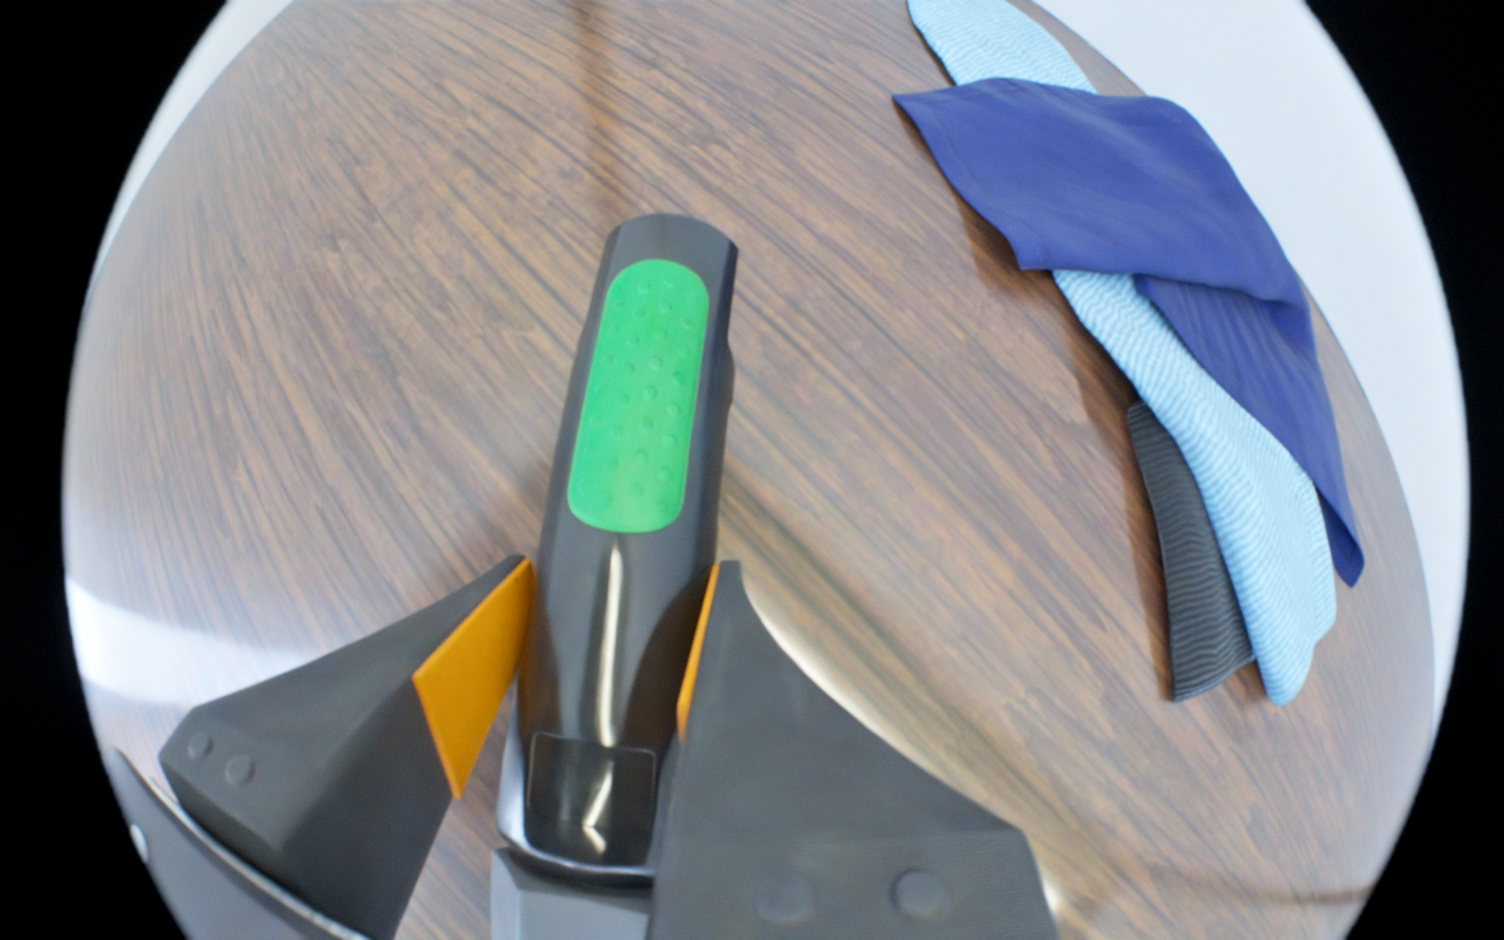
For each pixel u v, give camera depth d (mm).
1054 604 137
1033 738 128
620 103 162
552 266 145
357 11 175
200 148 149
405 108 156
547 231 147
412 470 128
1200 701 135
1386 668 149
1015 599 136
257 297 134
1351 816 129
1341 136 115
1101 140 165
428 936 101
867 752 56
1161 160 161
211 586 112
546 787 81
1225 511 132
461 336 137
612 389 99
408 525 125
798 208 157
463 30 169
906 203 162
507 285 142
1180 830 125
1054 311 159
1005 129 170
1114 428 152
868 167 164
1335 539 155
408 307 138
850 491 138
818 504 137
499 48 167
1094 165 164
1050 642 135
